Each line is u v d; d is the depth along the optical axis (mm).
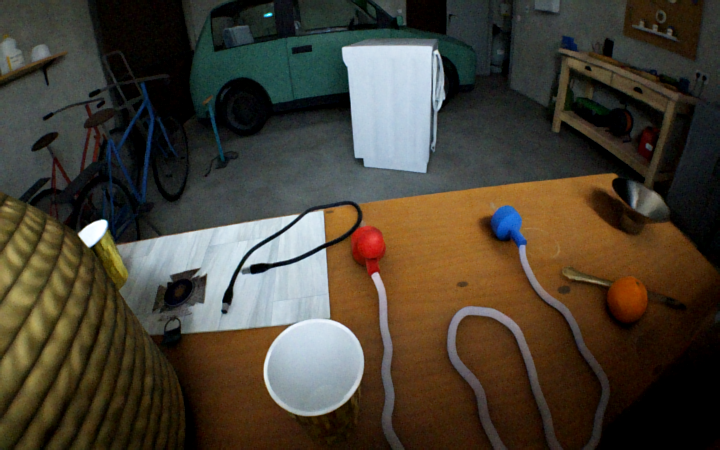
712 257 614
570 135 2846
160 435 184
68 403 108
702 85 1273
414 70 1899
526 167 2294
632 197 438
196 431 251
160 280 420
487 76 5121
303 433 255
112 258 386
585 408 230
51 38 1502
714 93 1185
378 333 338
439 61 2034
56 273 130
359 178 2301
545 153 2493
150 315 366
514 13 3739
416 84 1947
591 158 2407
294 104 3202
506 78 5042
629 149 2007
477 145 2653
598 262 377
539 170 2248
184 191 2435
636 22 1781
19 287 100
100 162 1226
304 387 270
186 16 4329
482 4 4377
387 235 470
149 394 187
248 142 3151
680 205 1506
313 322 240
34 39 1307
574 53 2260
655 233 406
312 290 391
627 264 364
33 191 1153
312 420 193
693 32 1202
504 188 550
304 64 2954
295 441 248
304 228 494
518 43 3888
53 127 1688
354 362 241
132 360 180
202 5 4464
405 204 530
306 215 522
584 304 327
